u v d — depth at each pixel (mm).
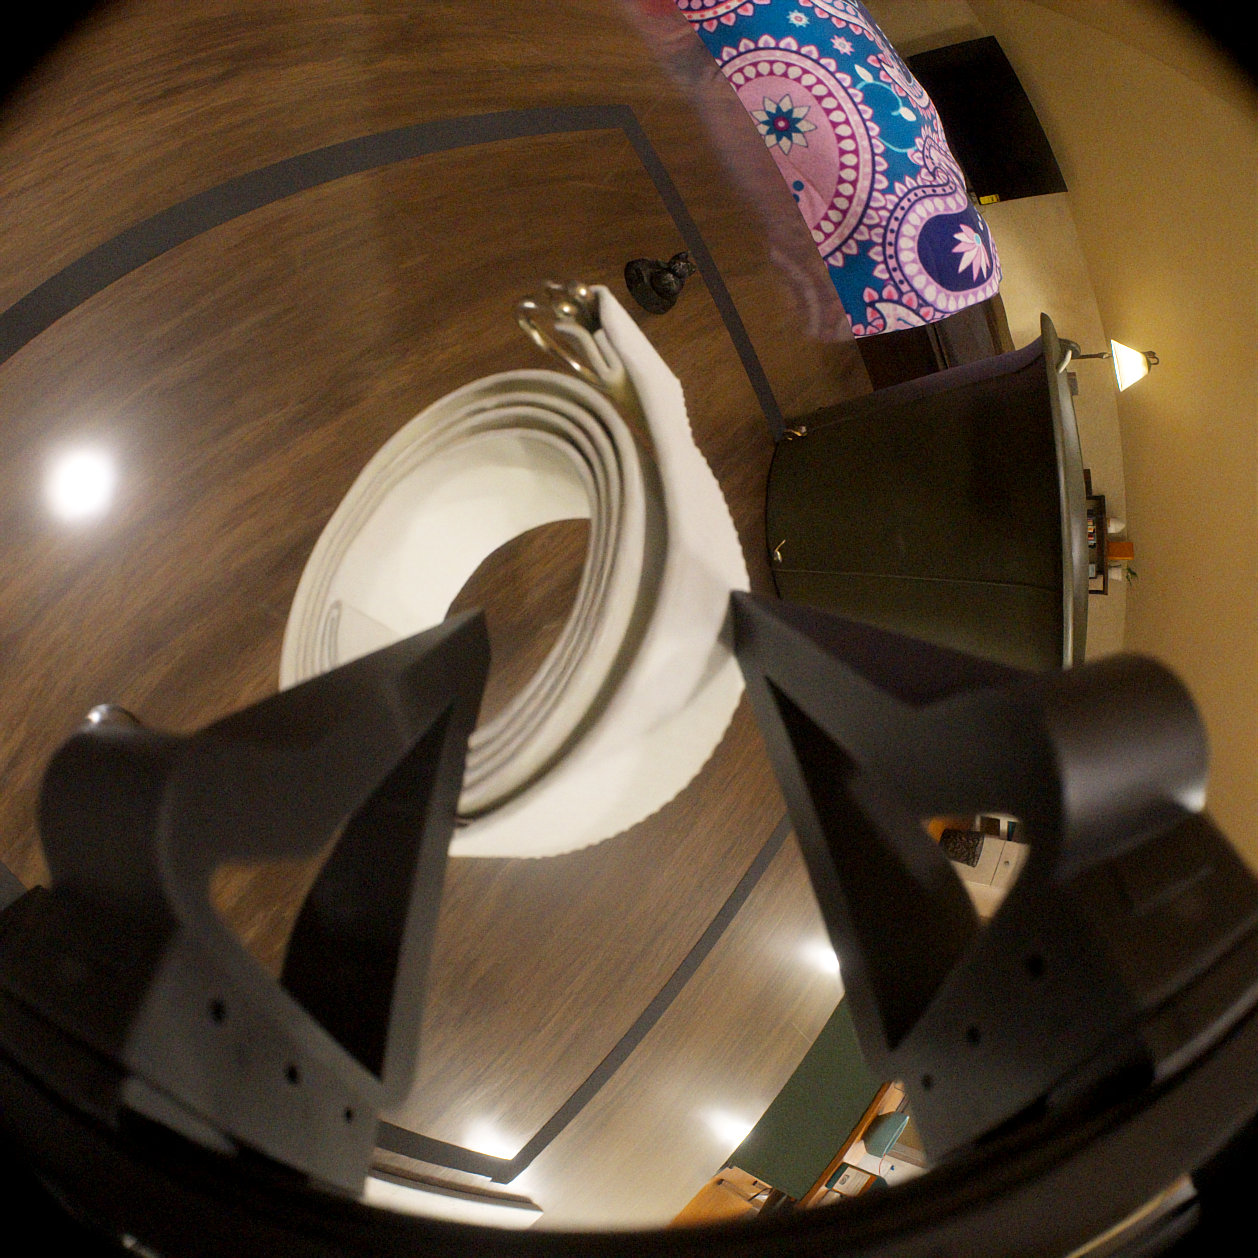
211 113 137
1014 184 2173
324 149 187
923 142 459
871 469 359
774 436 448
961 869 3431
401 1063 51
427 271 242
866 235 524
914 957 55
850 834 67
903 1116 991
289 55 151
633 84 321
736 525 416
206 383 178
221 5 103
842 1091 1088
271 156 169
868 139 443
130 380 152
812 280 498
